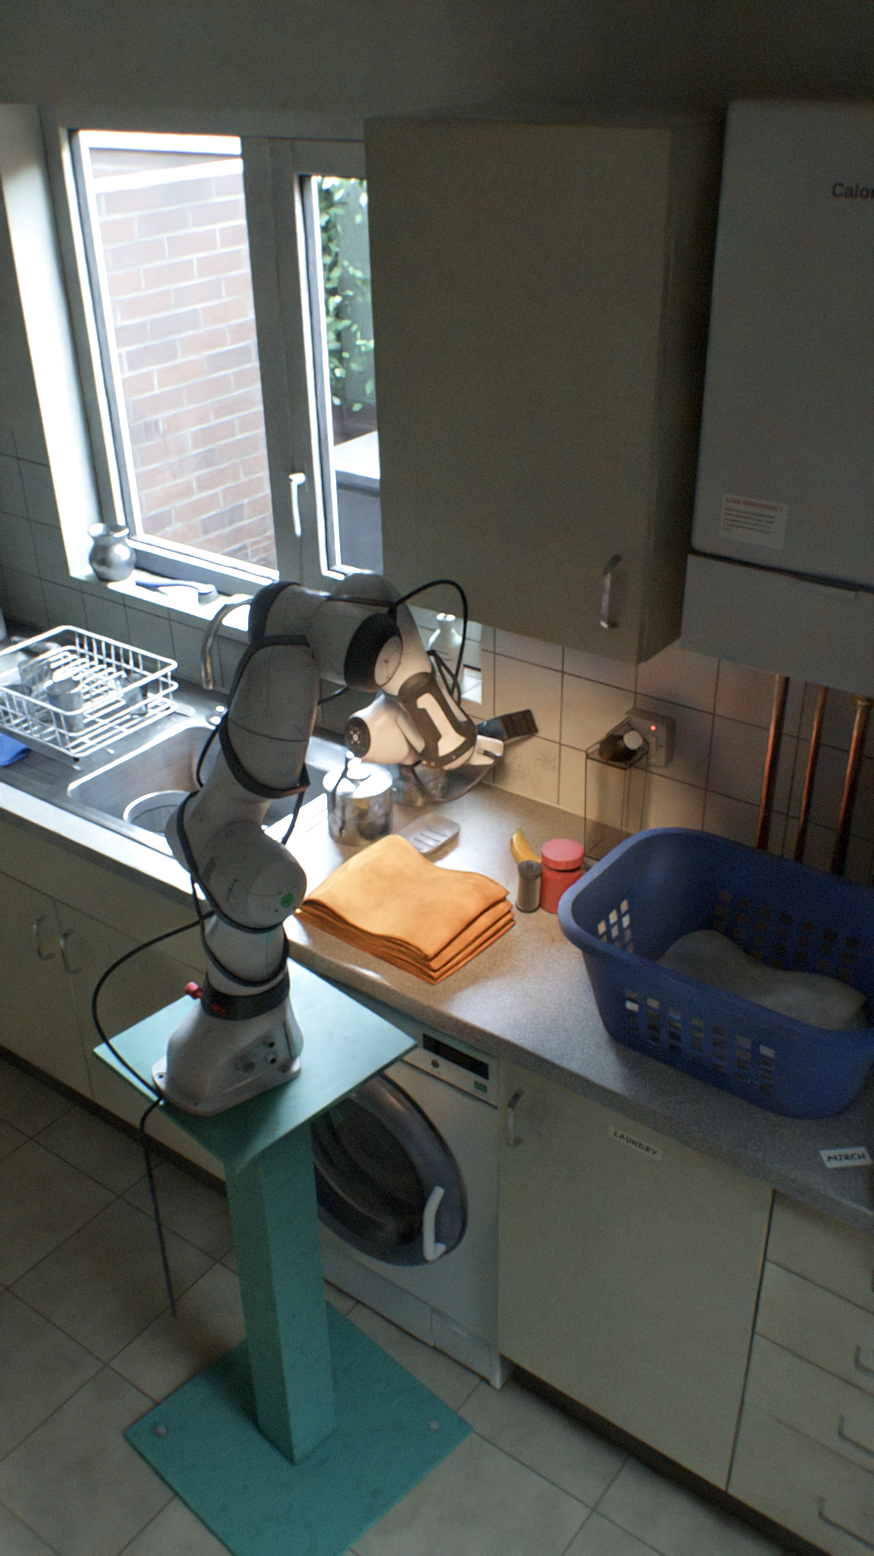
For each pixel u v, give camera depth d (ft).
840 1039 5.474
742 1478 6.965
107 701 9.914
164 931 8.187
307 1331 7.372
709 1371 6.755
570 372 5.853
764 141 5.017
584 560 6.224
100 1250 9.230
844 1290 5.934
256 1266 7.055
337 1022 6.580
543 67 6.442
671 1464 7.638
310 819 8.368
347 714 9.265
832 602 5.638
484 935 7.135
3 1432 8.061
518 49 6.480
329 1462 7.798
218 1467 7.789
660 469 5.880
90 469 10.391
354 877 7.363
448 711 6.597
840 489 5.410
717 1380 6.747
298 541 9.408
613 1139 6.451
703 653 6.129
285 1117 6.030
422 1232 7.678
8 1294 8.935
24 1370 8.430
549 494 6.188
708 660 7.287
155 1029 6.577
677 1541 7.372
